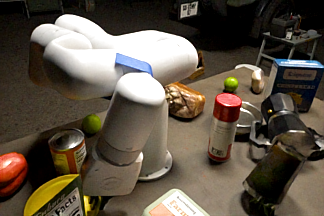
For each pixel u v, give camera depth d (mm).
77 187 398
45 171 640
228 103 609
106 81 381
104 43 599
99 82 373
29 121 2373
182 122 836
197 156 705
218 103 614
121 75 397
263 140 681
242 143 759
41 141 734
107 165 428
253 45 4417
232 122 627
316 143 725
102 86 380
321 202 593
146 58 491
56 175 631
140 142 400
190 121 843
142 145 414
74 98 377
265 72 3489
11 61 3486
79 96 372
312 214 565
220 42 4481
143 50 500
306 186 631
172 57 522
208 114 881
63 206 380
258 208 566
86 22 685
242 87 1058
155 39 617
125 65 400
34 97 2729
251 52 4123
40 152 696
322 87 3175
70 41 480
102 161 421
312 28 5497
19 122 2355
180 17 3016
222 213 559
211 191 607
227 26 5379
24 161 589
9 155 582
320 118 886
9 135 2197
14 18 5289
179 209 483
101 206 527
